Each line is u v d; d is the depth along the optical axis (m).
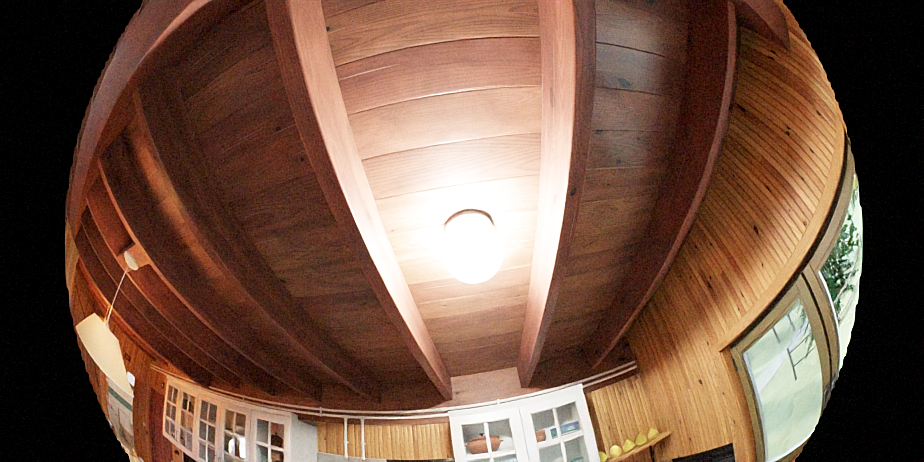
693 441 0.864
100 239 0.438
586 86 0.454
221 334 0.970
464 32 0.508
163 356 1.166
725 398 0.721
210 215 0.602
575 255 1.093
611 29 0.492
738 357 0.726
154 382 1.477
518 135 0.714
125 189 0.394
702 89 0.507
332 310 1.167
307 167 0.689
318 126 0.451
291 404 1.721
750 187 0.642
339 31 0.455
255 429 1.238
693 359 1.069
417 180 0.777
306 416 1.658
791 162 0.370
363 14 0.438
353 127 0.638
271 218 0.782
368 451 1.495
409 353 1.537
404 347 1.475
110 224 0.434
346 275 1.013
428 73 0.572
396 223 0.874
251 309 1.123
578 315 1.472
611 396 1.606
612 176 0.836
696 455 0.776
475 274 0.797
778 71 0.265
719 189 0.849
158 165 0.366
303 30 0.338
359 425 1.645
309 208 0.784
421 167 0.750
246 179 0.664
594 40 0.383
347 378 1.389
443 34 0.506
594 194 0.883
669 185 0.827
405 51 0.525
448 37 0.513
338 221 0.614
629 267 1.219
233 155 0.597
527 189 0.843
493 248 0.785
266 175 0.674
